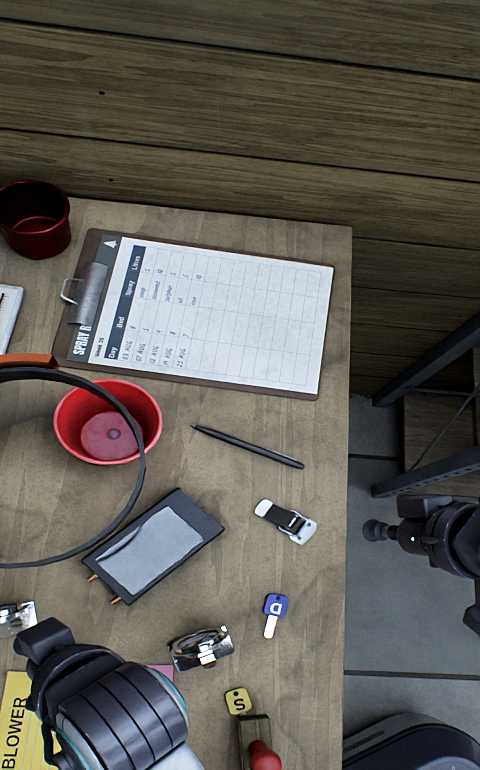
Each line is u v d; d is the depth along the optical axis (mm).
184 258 876
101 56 660
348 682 1541
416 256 1030
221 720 687
